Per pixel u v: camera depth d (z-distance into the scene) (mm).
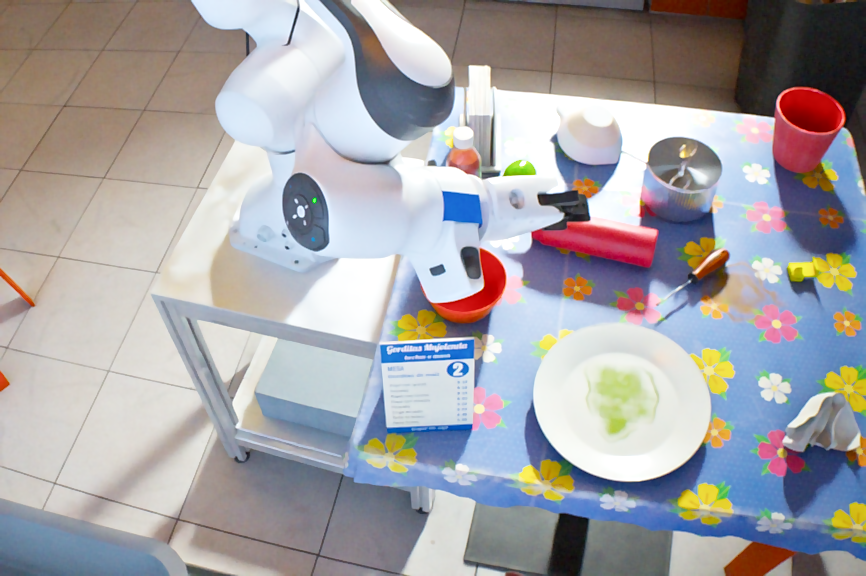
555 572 1471
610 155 1161
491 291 1064
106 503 1812
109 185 2528
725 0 2362
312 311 1252
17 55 3177
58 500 1842
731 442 849
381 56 666
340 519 1667
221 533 1705
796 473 800
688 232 1056
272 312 1268
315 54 1074
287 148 1129
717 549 1412
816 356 884
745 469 823
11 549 899
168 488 1805
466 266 740
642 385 923
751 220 1041
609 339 968
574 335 977
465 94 1201
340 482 1726
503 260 1103
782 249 997
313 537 1654
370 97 674
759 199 1061
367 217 697
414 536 1604
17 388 2086
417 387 922
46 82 2995
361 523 1650
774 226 1025
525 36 2571
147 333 2113
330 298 1260
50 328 2197
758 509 789
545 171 1191
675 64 2335
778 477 804
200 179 2454
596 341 971
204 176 2458
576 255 1079
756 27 1918
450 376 905
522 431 932
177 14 3103
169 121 2671
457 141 1066
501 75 2469
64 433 1963
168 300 1343
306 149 736
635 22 2505
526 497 910
